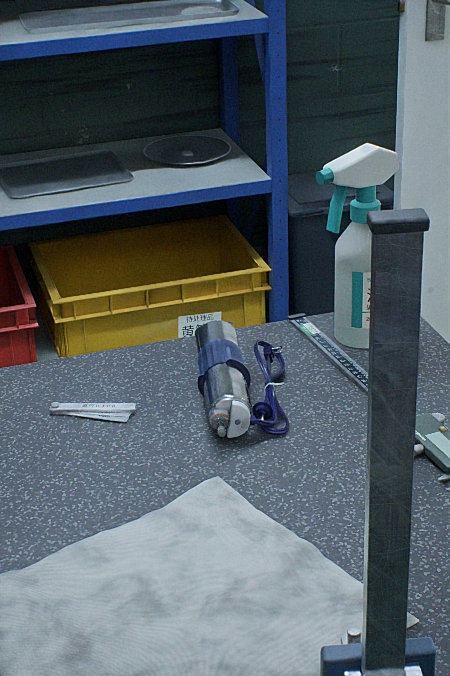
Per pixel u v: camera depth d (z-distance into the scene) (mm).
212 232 3355
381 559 718
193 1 2865
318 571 1139
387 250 628
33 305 2892
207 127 3270
